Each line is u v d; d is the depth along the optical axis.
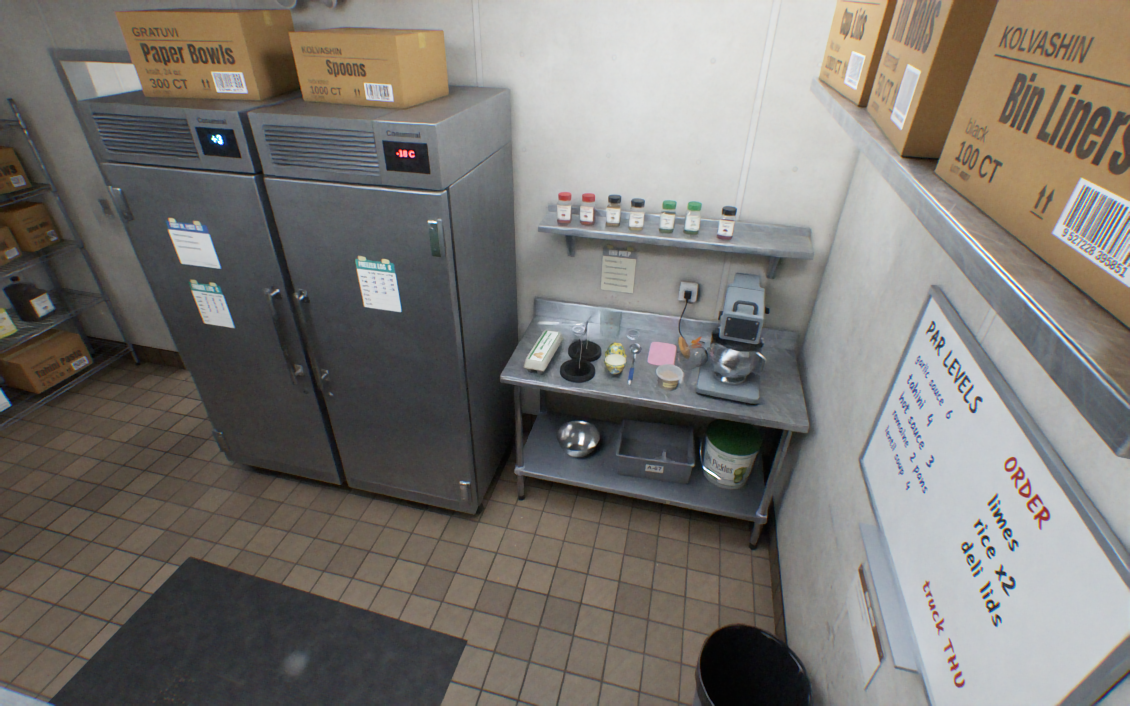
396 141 1.908
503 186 2.581
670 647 2.429
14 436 3.532
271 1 2.575
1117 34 0.455
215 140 2.089
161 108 2.080
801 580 2.226
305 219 2.163
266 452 3.044
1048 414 0.943
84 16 2.857
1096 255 0.448
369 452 2.816
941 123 0.788
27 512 3.027
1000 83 0.616
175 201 2.282
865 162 2.175
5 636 2.453
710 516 3.030
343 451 2.866
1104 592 0.764
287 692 2.263
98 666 2.343
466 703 2.235
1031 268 0.499
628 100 2.408
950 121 0.783
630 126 2.461
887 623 1.301
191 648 2.409
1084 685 0.768
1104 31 0.470
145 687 2.274
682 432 3.070
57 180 3.498
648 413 3.273
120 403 3.815
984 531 1.053
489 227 2.476
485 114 2.247
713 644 1.987
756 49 2.191
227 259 2.376
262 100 2.193
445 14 2.414
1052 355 0.416
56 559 2.783
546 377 2.592
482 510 3.001
